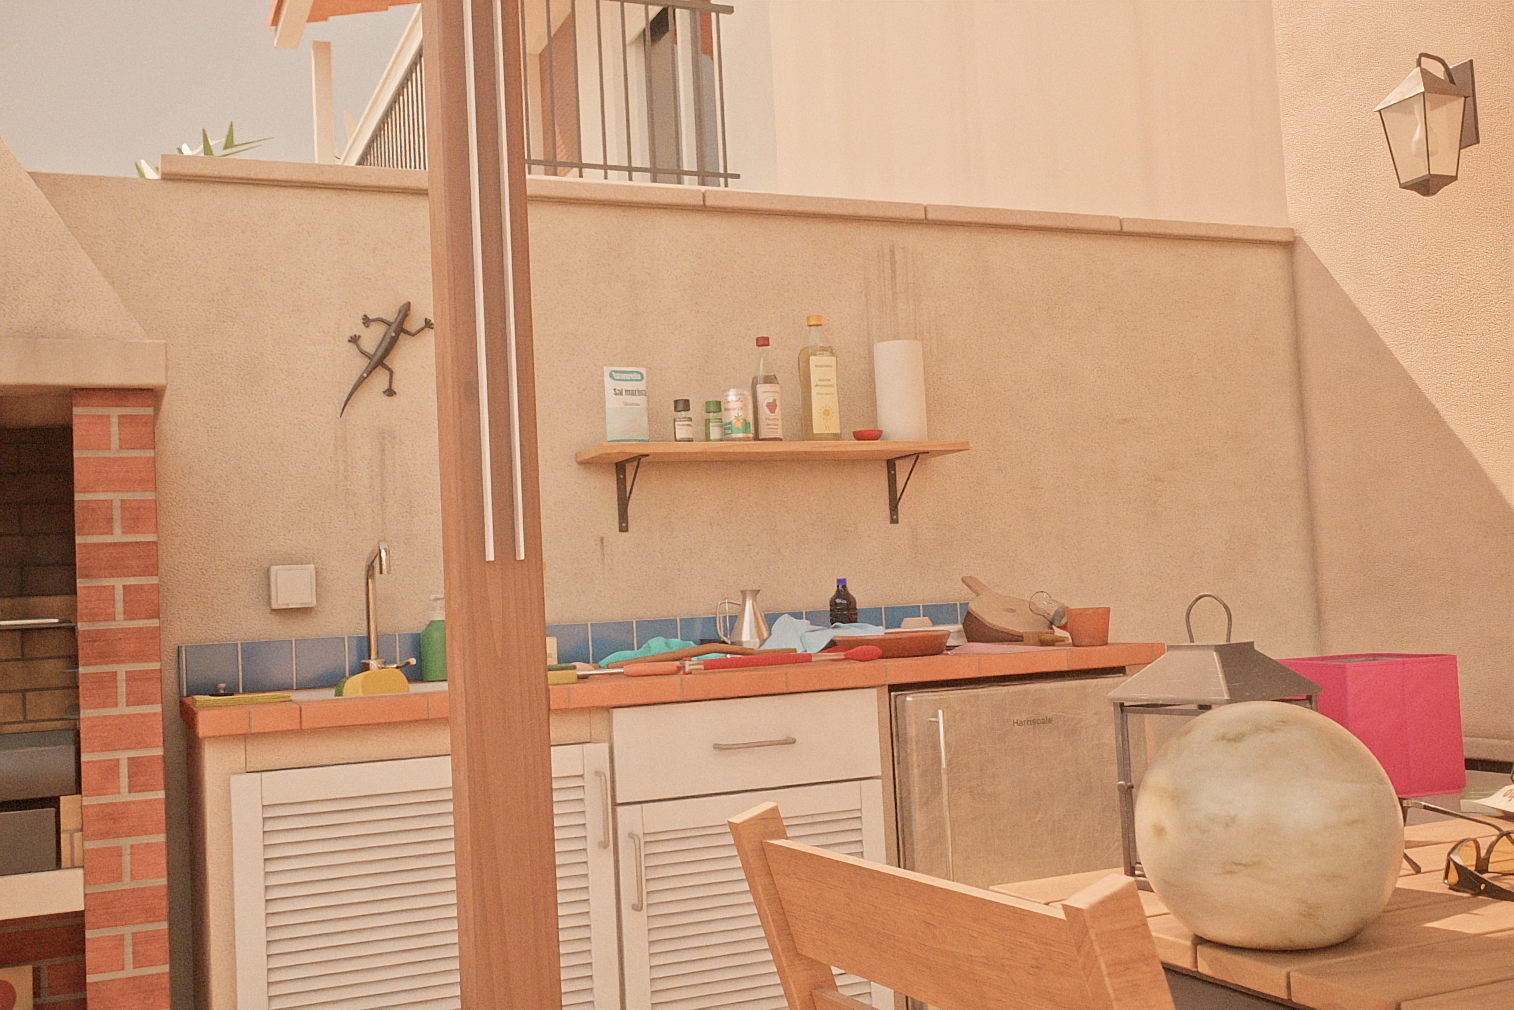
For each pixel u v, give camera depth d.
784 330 3.437
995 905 0.854
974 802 2.803
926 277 3.596
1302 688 1.368
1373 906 1.117
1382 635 3.791
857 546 3.468
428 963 2.441
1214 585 3.864
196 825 2.615
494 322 1.605
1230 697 1.308
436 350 1.654
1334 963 1.096
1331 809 1.096
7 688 2.656
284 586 2.913
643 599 3.255
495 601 1.583
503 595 1.587
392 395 3.068
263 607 2.946
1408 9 3.671
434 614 2.992
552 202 3.242
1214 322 3.929
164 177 2.923
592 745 2.566
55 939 2.678
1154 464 3.818
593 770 2.564
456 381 1.585
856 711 2.768
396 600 3.047
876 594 3.478
